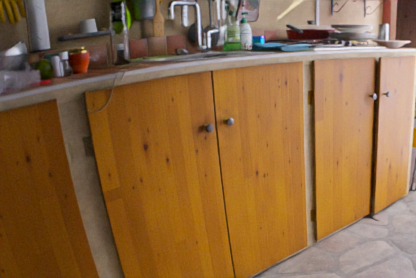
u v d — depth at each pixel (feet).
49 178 3.116
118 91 3.416
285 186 5.661
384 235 7.039
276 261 5.973
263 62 4.762
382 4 9.553
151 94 3.706
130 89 3.509
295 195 5.880
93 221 3.657
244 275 5.529
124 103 3.507
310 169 6.062
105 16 4.804
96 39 4.830
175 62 4.114
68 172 3.254
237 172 4.915
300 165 5.773
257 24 6.978
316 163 6.031
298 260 6.229
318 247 6.615
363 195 7.276
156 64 4.059
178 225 4.450
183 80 3.940
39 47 3.987
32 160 2.938
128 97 3.520
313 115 5.708
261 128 5.001
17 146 2.791
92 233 3.680
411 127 8.021
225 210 4.956
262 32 7.084
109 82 3.366
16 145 2.782
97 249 3.770
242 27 6.051
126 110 3.548
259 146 5.068
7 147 2.722
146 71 3.624
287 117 5.290
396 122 7.335
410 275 5.947
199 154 4.399
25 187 2.947
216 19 6.286
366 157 6.999
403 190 8.364
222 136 4.573
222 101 4.417
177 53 5.552
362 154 6.880
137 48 5.354
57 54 4.080
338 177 6.552
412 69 7.289
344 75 5.908
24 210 2.990
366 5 9.110
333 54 5.672
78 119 3.236
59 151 3.125
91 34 4.468
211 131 4.324
